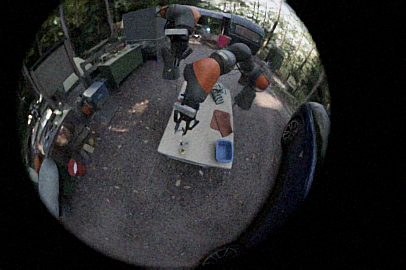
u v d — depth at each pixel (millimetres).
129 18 1713
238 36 3283
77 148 1120
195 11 282
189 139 707
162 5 7797
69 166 784
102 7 3458
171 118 814
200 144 683
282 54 2723
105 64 1551
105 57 1531
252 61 462
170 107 1776
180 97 958
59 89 2183
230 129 700
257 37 2808
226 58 383
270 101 2008
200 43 4687
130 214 720
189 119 445
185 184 1040
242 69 588
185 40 351
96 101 1592
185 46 357
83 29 3526
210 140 699
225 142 633
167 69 1044
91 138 1295
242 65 553
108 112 1677
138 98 1906
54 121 724
